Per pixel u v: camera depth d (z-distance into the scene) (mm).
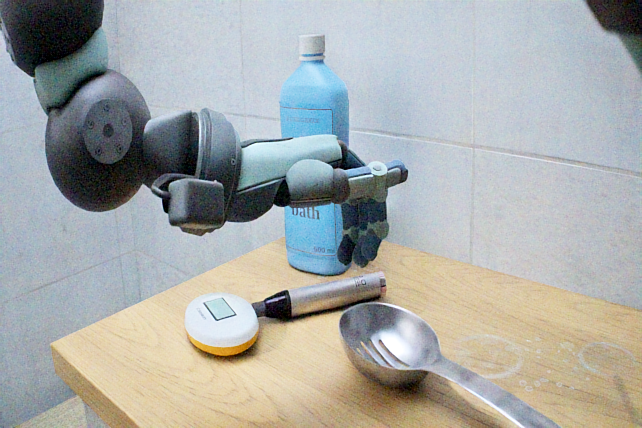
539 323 563
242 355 545
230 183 368
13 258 1036
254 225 965
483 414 445
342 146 414
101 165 325
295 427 447
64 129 320
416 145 729
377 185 408
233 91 941
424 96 707
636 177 550
